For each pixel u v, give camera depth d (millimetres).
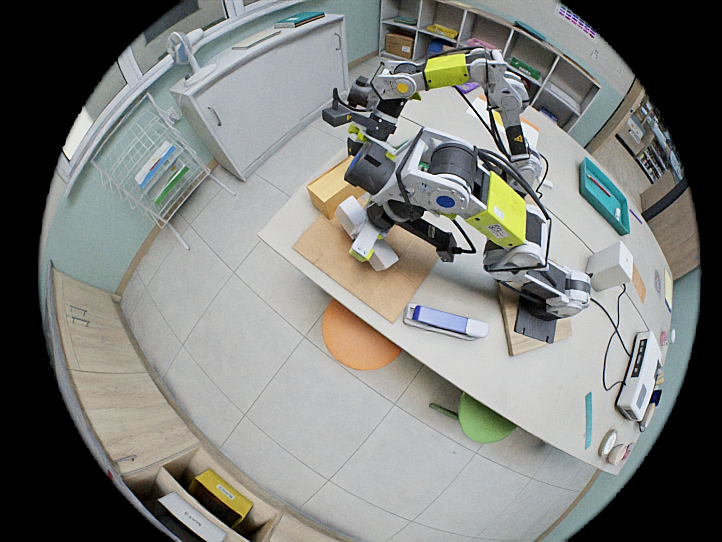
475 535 802
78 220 609
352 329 778
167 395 1016
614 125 975
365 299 509
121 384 673
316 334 1203
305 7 963
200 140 1247
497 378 465
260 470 969
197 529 330
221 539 366
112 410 483
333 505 921
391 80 336
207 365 1131
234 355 1157
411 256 537
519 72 1299
